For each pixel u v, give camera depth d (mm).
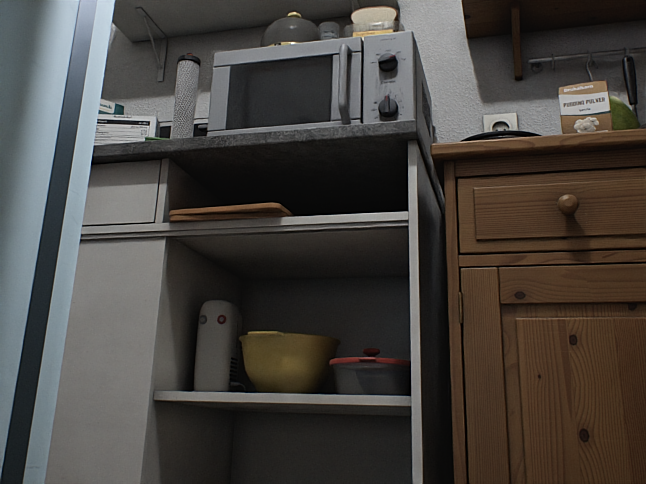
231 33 2093
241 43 2072
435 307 1459
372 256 1530
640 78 1725
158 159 1461
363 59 1514
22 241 434
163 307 1388
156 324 1345
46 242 454
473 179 1280
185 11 2011
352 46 1528
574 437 1103
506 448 1121
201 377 1442
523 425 1128
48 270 454
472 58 1861
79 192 492
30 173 446
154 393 1328
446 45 1893
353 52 1525
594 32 1795
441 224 1701
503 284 1207
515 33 1763
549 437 1112
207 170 1511
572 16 1765
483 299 1207
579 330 1152
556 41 1814
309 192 1620
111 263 1414
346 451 1605
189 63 1590
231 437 1671
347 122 1458
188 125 1545
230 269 1695
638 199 1189
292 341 1364
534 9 1743
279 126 1510
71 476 1289
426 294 1323
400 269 1633
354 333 1689
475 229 1246
